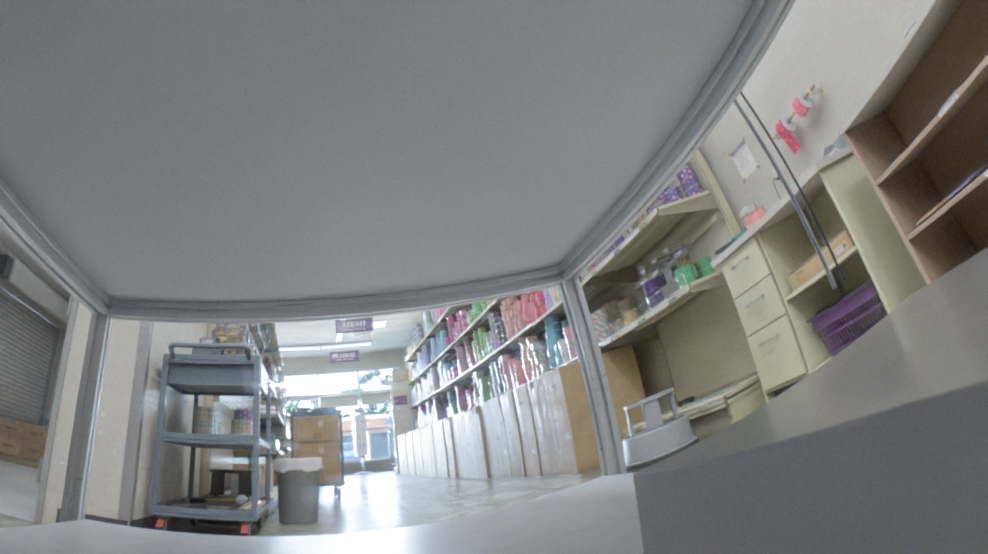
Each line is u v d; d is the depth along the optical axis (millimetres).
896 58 671
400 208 713
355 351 8087
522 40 483
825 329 787
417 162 629
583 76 517
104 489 1420
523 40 483
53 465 1501
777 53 1574
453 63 507
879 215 720
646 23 461
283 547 521
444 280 937
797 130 1393
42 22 492
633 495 326
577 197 714
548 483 1669
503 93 537
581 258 840
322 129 584
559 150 617
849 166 930
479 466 3069
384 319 8705
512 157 624
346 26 479
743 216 1588
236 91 545
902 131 734
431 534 488
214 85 540
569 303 859
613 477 491
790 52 1479
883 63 878
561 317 3224
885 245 632
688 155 577
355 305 979
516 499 1489
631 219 714
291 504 1954
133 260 877
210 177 662
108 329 1013
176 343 1967
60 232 817
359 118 569
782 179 404
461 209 720
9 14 487
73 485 710
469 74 517
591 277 2610
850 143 861
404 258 845
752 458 57
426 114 563
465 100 545
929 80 623
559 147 612
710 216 1886
